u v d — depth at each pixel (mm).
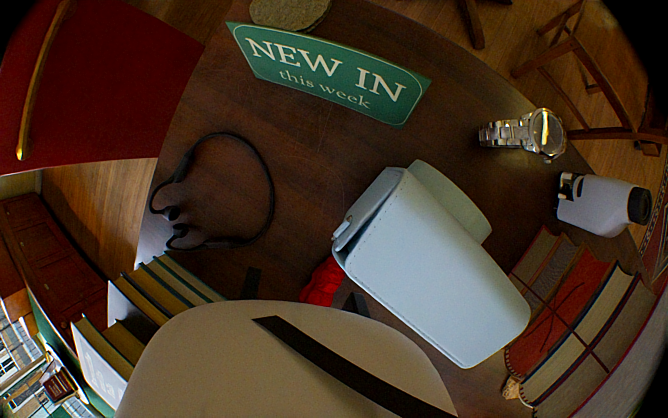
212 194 259
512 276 217
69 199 1356
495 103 184
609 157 662
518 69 651
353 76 160
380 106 185
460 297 104
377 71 142
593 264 119
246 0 195
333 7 186
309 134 226
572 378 91
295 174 238
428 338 112
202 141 239
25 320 860
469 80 184
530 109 175
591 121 653
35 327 966
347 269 111
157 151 629
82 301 1115
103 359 156
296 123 225
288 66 178
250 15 200
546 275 169
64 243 1318
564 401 85
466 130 198
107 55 299
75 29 193
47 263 1084
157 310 218
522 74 656
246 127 234
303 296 244
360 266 109
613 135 421
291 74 190
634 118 282
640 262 165
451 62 182
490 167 201
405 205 99
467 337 109
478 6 653
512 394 241
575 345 104
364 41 192
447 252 101
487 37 695
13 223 1002
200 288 282
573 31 287
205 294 279
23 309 838
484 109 188
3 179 953
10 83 130
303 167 235
